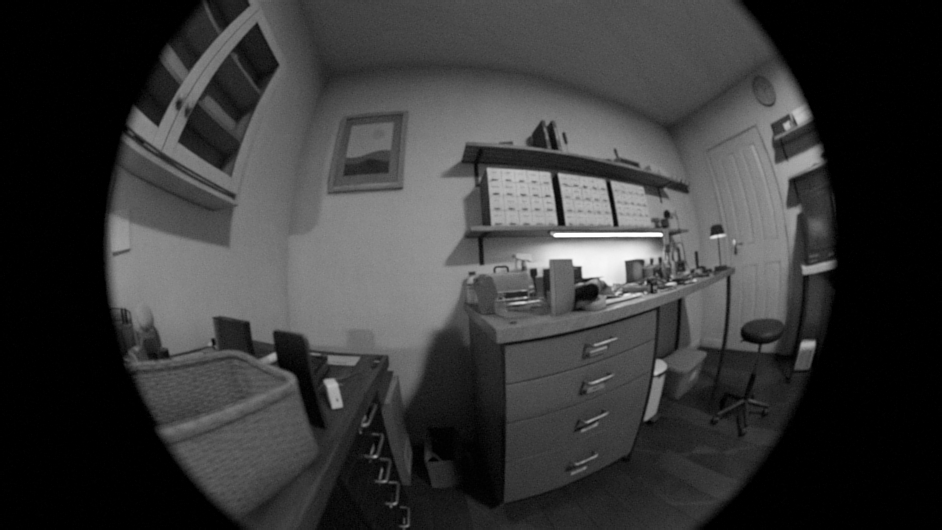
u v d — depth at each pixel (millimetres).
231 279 536
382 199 1111
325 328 973
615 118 1504
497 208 1009
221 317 271
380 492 316
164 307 172
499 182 1028
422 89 1242
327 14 627
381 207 1105
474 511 458
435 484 612
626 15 632
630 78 1200
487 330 610
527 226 1010
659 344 1284
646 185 1447
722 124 976
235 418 76
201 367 119
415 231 1117
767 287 664
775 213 569
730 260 1143
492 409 611
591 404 543
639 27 682
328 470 145
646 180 1358
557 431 515
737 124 788
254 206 692
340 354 589
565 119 1385
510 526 355
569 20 821
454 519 410
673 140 1682
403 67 1250
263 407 116
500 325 557
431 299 1085
